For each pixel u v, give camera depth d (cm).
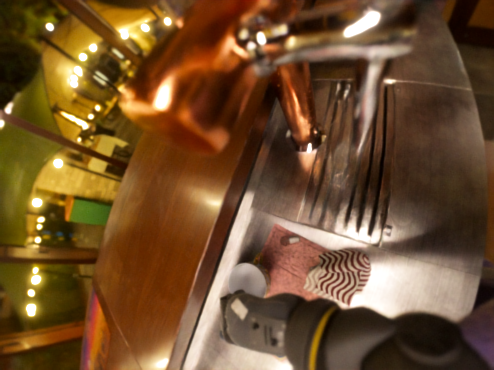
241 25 7.1
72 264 119.0
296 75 20.5
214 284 35.1
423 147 25.9
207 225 23.6
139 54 133.3
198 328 32.9
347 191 31.9
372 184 29.8
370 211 28.6
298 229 34.4
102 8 136.9
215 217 23.3
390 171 28.5
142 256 29.4
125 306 28.0
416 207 24.2
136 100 6.3
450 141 23.0
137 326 24.6
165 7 6.4
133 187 40.1
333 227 31.6
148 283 26.3
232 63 7.8
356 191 31.0
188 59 6.5
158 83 6.0
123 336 25.9
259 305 12.8
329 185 36.8
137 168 42.4
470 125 21.0
